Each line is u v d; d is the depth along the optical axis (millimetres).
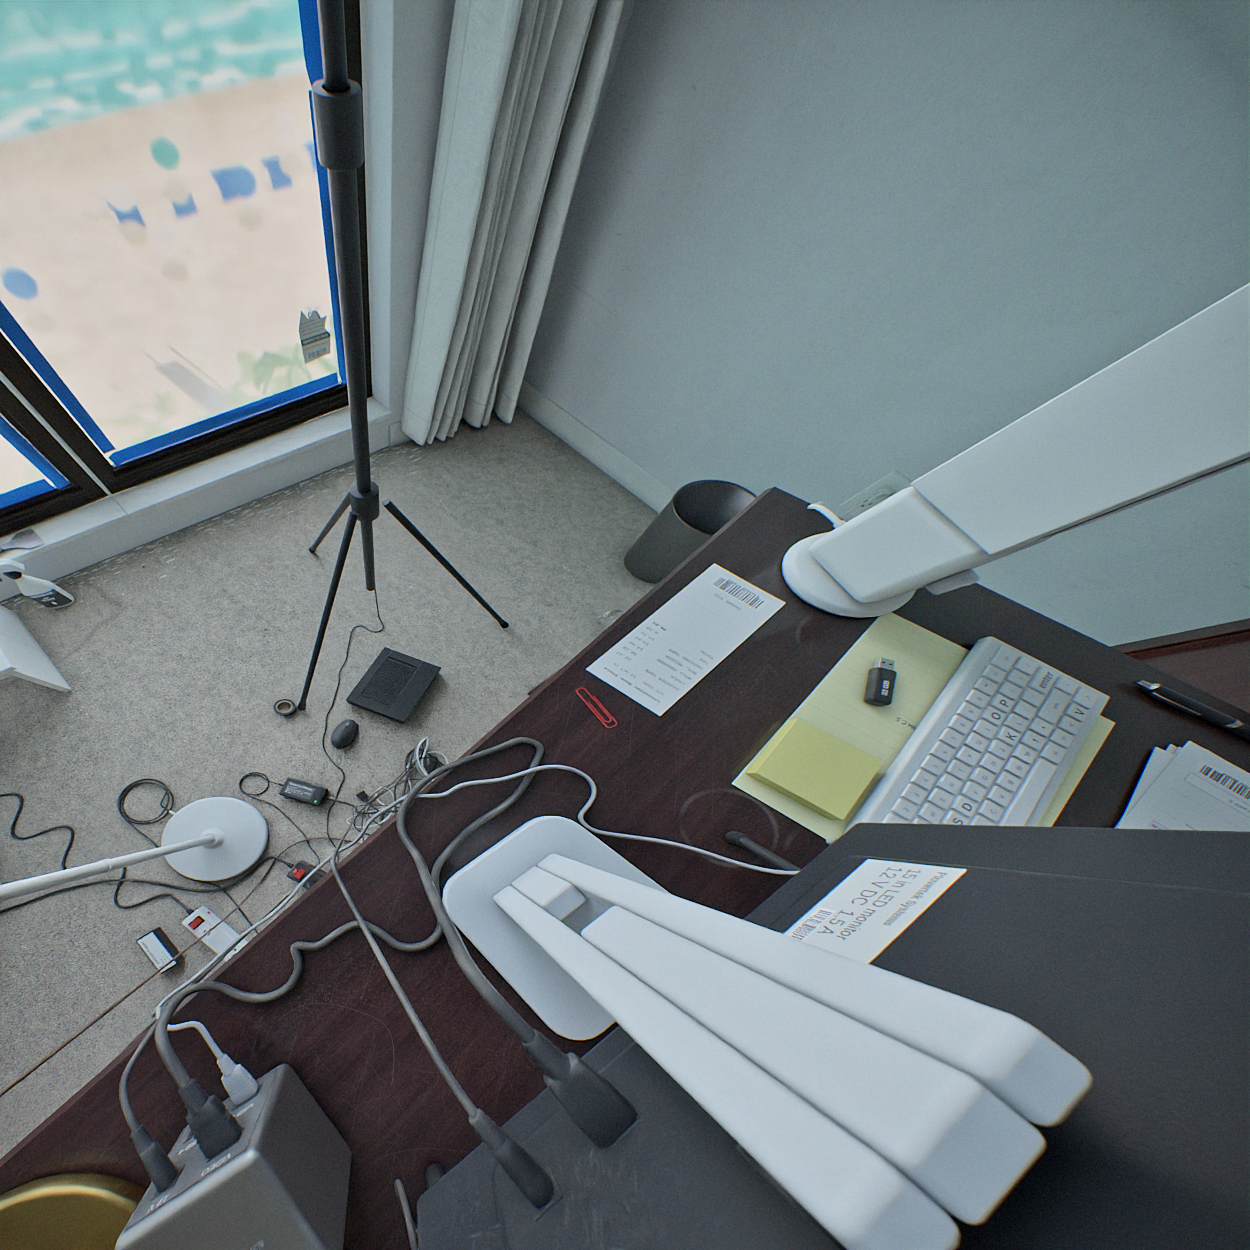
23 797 1058
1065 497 258
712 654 383
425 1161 273
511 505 1348
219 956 360
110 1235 247
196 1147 240
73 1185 257
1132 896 120
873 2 596
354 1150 274
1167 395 217
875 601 373
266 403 1171
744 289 879
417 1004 299
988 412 754
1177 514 683
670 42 745
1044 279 636
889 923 157
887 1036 94
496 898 301
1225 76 480
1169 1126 83
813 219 756
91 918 978
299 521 1319
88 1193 254
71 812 1048
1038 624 397
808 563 397
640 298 1021
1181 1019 94
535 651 1196
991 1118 78
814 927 175
